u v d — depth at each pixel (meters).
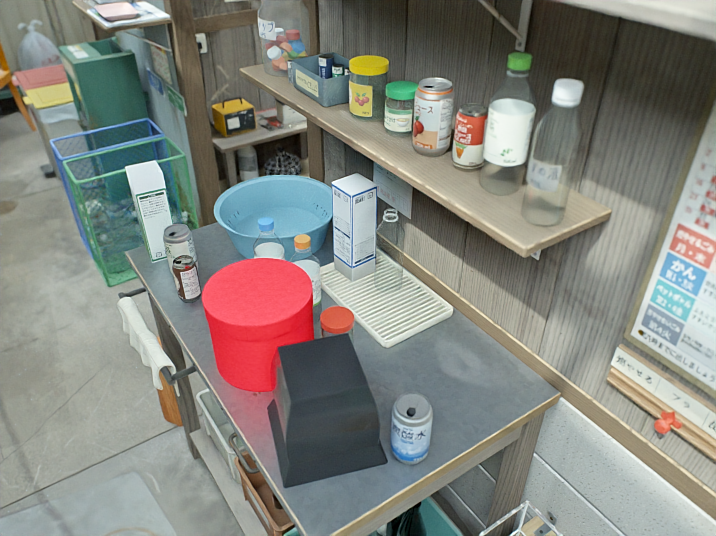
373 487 0.984
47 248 3.005
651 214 0.866
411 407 0.967
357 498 0.968
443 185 0.976
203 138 2.616
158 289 1.408
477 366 1.202
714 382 0.863
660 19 0.543
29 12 4.623
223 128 2.927
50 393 2.236
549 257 1.066
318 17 1.438
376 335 1.250
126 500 1.878
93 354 2.399
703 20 0.513
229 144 2.892
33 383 2.276
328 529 0.926
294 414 0.918
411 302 1.340
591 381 1.080
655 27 0.771
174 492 1.901
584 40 0.864
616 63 0.833
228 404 1.127
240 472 1.607
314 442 0.954
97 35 3.487
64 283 2.774
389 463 1.021
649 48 0.787
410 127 1.113
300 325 1.102
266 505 1.710
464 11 1.037
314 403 0.920
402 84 1.103
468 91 1.095
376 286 1.394
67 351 2.414
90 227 2.551
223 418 1.932
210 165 2.700
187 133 2.639
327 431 0.948
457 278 1.318
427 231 1.354
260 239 1.394
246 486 1.645
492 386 1.159
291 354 0.988
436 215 1.305
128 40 2.976
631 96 0.831
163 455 2.012
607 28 0.828
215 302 1.097
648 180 0.852
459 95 1.118
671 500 1.015
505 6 0.962
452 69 1.111
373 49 1.295
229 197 1.567
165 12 2.342
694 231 0.812
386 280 1.405
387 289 1.384
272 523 1.489
